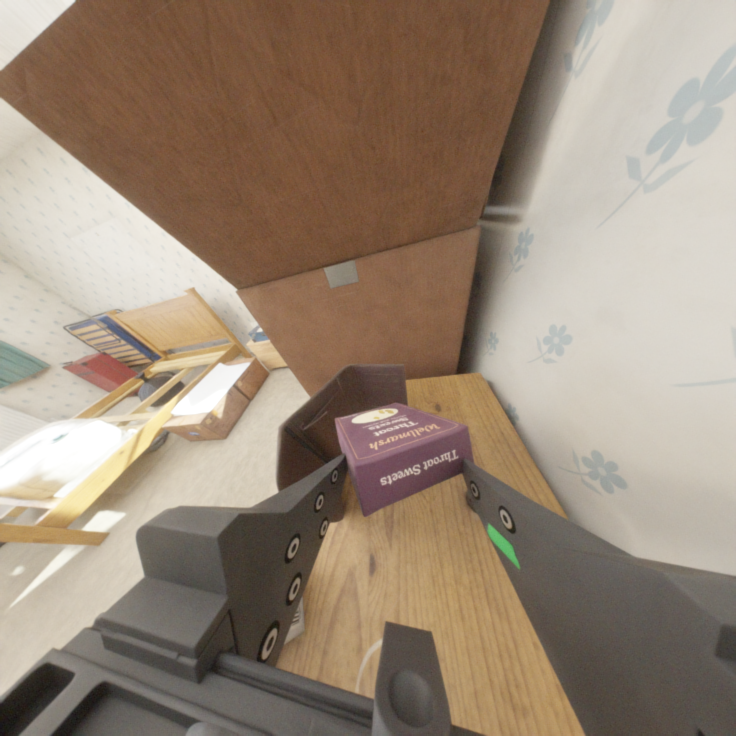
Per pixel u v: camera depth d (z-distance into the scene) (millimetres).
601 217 168
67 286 2399
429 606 197
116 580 1050
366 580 222
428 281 324
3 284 2159
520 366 307
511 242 293
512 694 154
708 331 117
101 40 132
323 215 246
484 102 165
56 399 2402
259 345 2078
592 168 170
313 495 77
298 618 204
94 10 123
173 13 125
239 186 213
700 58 109
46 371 2357
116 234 1928
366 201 232
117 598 986
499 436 307
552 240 220
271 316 398
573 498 234
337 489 98
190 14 125
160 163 192
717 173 108
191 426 1515
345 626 200
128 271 2197
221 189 214
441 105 166
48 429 1487
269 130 175
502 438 304
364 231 267
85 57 137
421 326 387
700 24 108
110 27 128
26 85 147
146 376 2510
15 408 2144
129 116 163
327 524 87
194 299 2019
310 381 544
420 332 397
